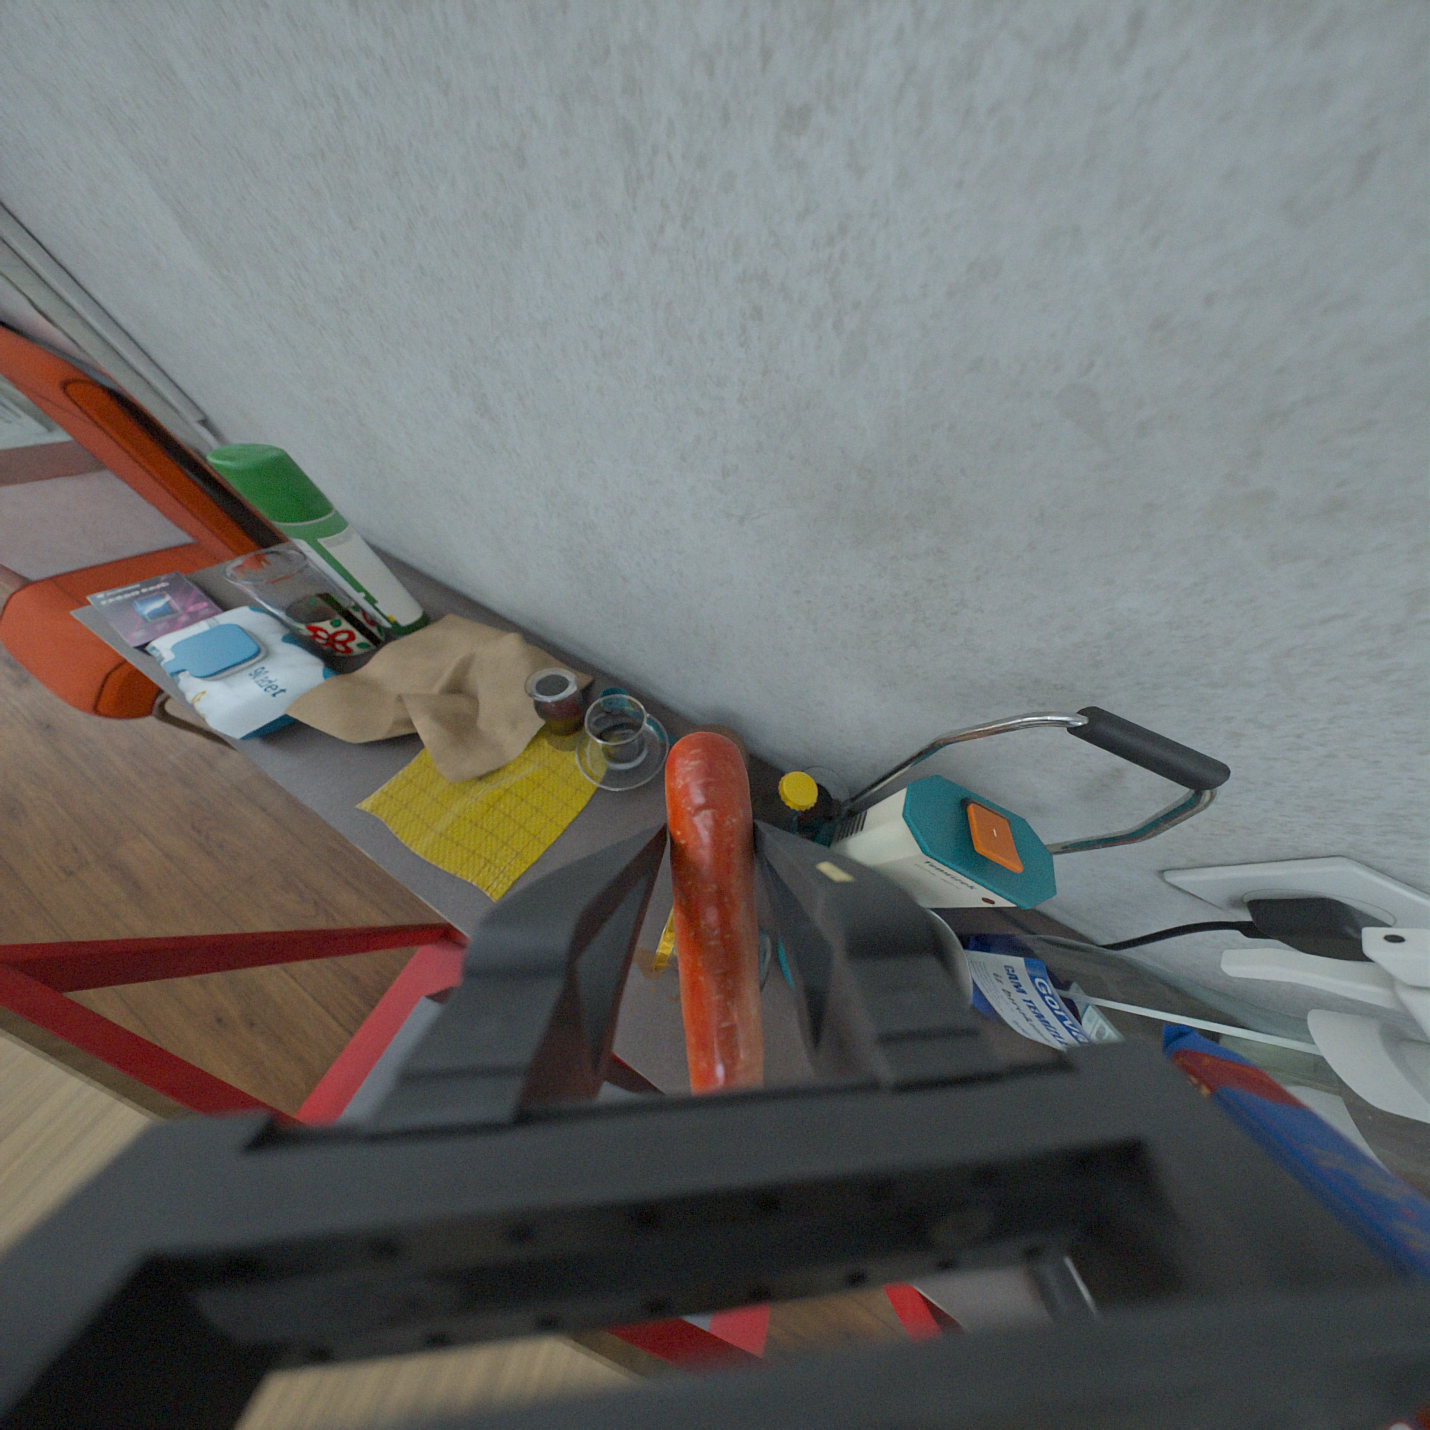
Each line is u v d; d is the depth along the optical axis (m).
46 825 0.863
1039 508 0.137
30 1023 0.227
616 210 0.133
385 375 0.263
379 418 0.306
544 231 0.149
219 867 0.868
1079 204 0.089
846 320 0.125
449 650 0.441
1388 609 0.112
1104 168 0.084
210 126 0.186
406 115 0.143
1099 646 0.162
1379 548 0.105
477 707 0.397
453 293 0.189
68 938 0.753
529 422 0.229
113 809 0.904
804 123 0.100
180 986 0.737
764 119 0.103
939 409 0.130
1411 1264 0.058
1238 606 0.129
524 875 0.313
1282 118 0.072
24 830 0.850
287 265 0.231
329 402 0.326
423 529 0.430
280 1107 0.664
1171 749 0.147
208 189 0.217
